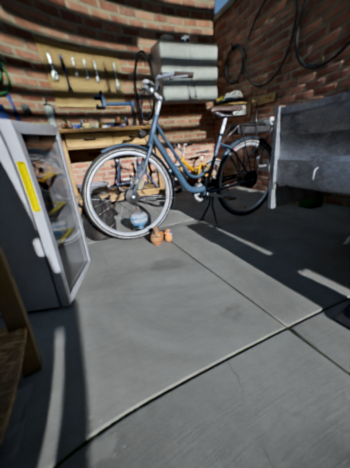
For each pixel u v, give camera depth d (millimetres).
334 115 1139
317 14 2531
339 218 2242
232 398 825
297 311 1177
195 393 848
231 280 1454
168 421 780
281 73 2858
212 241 1994
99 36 3099
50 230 1191
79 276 1514
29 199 1111
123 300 1353
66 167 1500
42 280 1256
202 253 1808
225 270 1562
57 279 1263
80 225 1623
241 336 1057
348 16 2357
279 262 1606
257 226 2223
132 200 1933
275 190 1515
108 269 1691
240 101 3304
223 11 3423
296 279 1418
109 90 3221
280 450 716
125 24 3186
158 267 1661
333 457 717
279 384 860
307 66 2569
